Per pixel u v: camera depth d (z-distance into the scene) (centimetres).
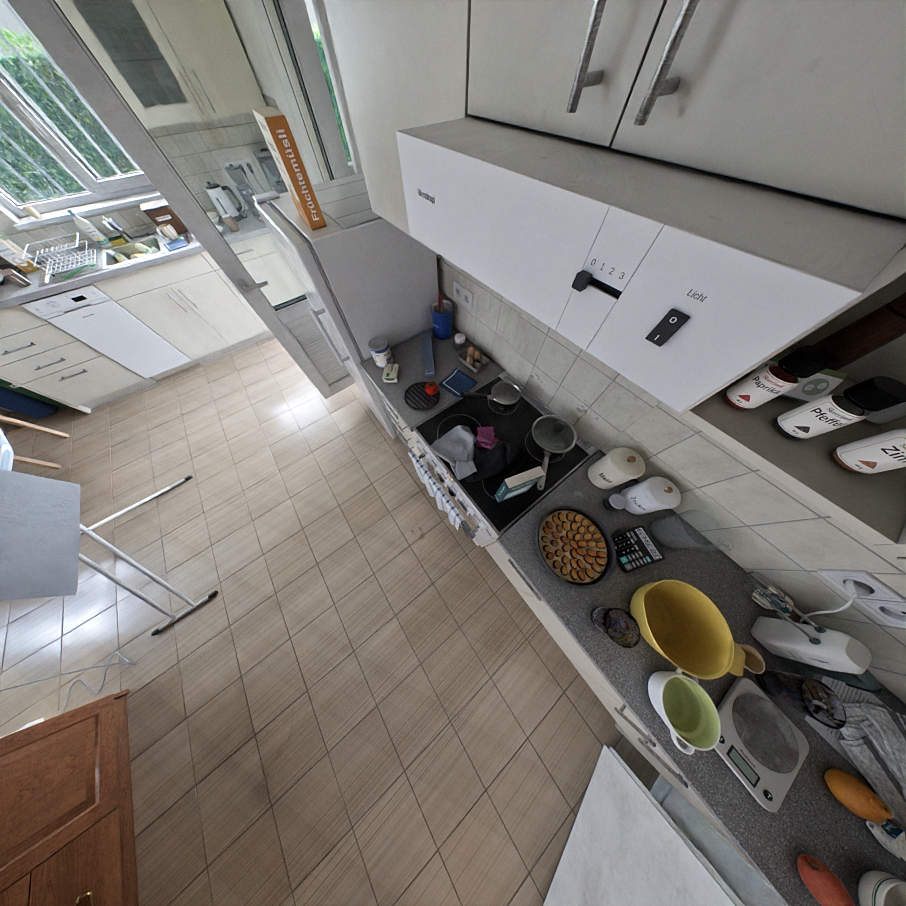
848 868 49.1
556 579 75.0
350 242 84.5
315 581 154.0
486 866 101.5
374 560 159.6
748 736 56.9
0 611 147.7
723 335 19.9
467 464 90.8
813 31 17.4
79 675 132.7
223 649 137.7
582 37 25.9
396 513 174.6
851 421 29.3
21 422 188.1
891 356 36.0
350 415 218.1
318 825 107.1
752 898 74.9
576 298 27.9
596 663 65.2
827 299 15.2
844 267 15.6
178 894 98.9
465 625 142.0
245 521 173.0
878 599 53.3
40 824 88.8
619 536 79.3
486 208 31.0
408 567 157.4
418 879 100.1
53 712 125.6
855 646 52.5
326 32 94.2
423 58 40.4
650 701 61.5
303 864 102.1
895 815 50.9
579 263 25.7
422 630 141.1
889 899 46.9
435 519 172.2
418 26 38.3
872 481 31.2
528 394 112.6
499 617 143.7
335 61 98.8
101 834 97.9
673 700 61.1
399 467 192.4
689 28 21.0
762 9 18.3
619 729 118.0
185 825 107.4
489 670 132.2
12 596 83.0
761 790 53.1
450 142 32.2
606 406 83.4
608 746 117.9
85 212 178.1
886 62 16.2
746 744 56.3
